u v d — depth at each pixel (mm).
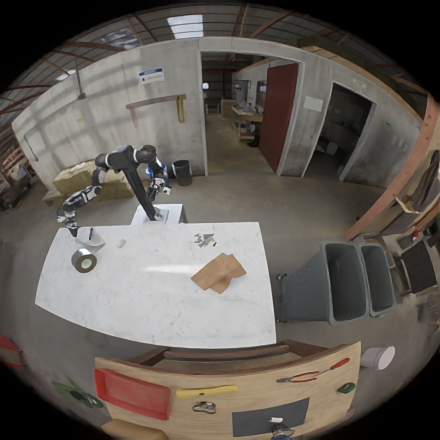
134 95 1186
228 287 676
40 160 1555
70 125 1263
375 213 1185
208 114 5881
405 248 1466
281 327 1158
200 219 1945
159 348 959
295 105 1400
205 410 247
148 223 1327
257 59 1919
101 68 636
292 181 2451
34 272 1372
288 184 2394
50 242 1734
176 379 368
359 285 608
